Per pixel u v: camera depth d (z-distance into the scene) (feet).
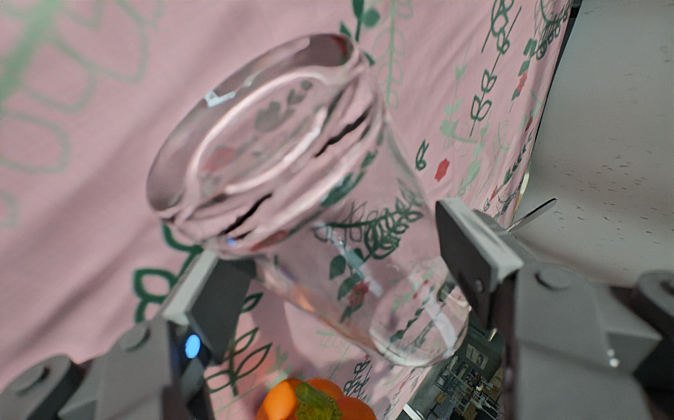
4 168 0.215
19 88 0.204
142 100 0.256
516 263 0.198
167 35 0.249
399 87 0.496
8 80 0.199
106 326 0.318
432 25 0.488
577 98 1.120
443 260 0.314
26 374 0.177
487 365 13.373
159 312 0.236
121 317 0.326
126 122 0.254
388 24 0.419
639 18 0.905
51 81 0.213
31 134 0.217
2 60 0.194
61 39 0.208
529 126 1.184
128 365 0.175
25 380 0.173
